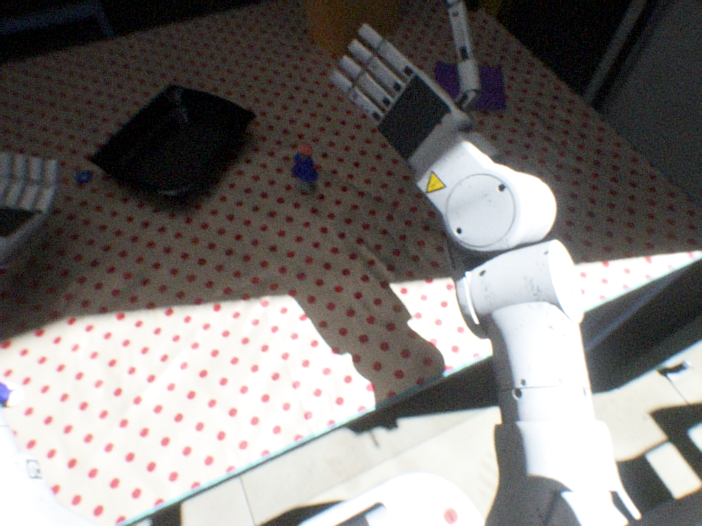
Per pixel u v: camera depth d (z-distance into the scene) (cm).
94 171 74.3
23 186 60.0
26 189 59.7
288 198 71.2
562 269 42.3
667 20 111.0
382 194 71.6
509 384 39.7
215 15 98.0
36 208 58.8
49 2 248.2
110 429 53.0
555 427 36.0
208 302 61.7
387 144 77.4
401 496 87.6
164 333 59.3
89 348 58.3
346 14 82.2
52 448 52.0
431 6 99.6
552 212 45.6
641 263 64.8
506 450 38.4
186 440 52.4
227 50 91.5
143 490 49.7
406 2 100.5
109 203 70.8
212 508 120.0
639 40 114.8
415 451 127.2
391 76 51.5
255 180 73.2
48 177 60.0
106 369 56.8
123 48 91.9
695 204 70.4
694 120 113.5
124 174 67.3
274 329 59.6
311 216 69.4
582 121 80.3
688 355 141.7
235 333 59.3
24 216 56.1
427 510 86.3
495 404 134.0
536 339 39.4
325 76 87.0
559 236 67.3
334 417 53.7
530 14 240.9
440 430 130.2
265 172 74.1
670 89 116.2
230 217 69.3
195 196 71.5
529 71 87.7
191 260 65.3
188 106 79.2
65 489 49.8
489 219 40.7
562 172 73.9
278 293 62.4
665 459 126.0
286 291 62.6
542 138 78.1
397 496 87.6
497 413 132.6
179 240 67.1
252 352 57.9
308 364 57.1
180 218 69.2
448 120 47.1
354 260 65.2
